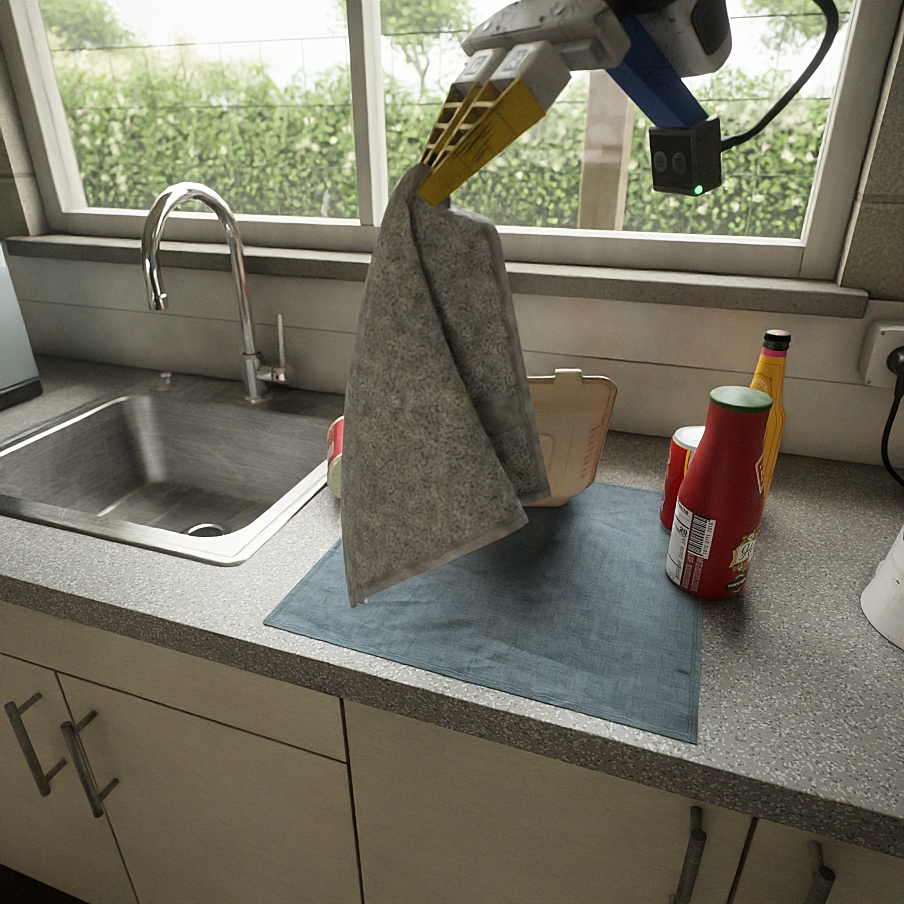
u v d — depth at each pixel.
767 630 0.633
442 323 0.384
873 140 0.803
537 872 0.687
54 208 1.293
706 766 0.501
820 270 0.903
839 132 0.832
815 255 0.897
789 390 0.929
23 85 1.199
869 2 0.772
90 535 0.783
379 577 0.417
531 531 0.787
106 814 0.970
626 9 0.351
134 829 0.957
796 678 0.579
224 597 0.681
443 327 0.384
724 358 0.940
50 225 1.314
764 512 0.825
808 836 0.547
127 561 0.737
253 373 1.131
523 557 0.740
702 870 0.605
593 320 0.979
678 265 0.960
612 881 0.654
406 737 0.666
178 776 0.851
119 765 0.891
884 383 0.838
